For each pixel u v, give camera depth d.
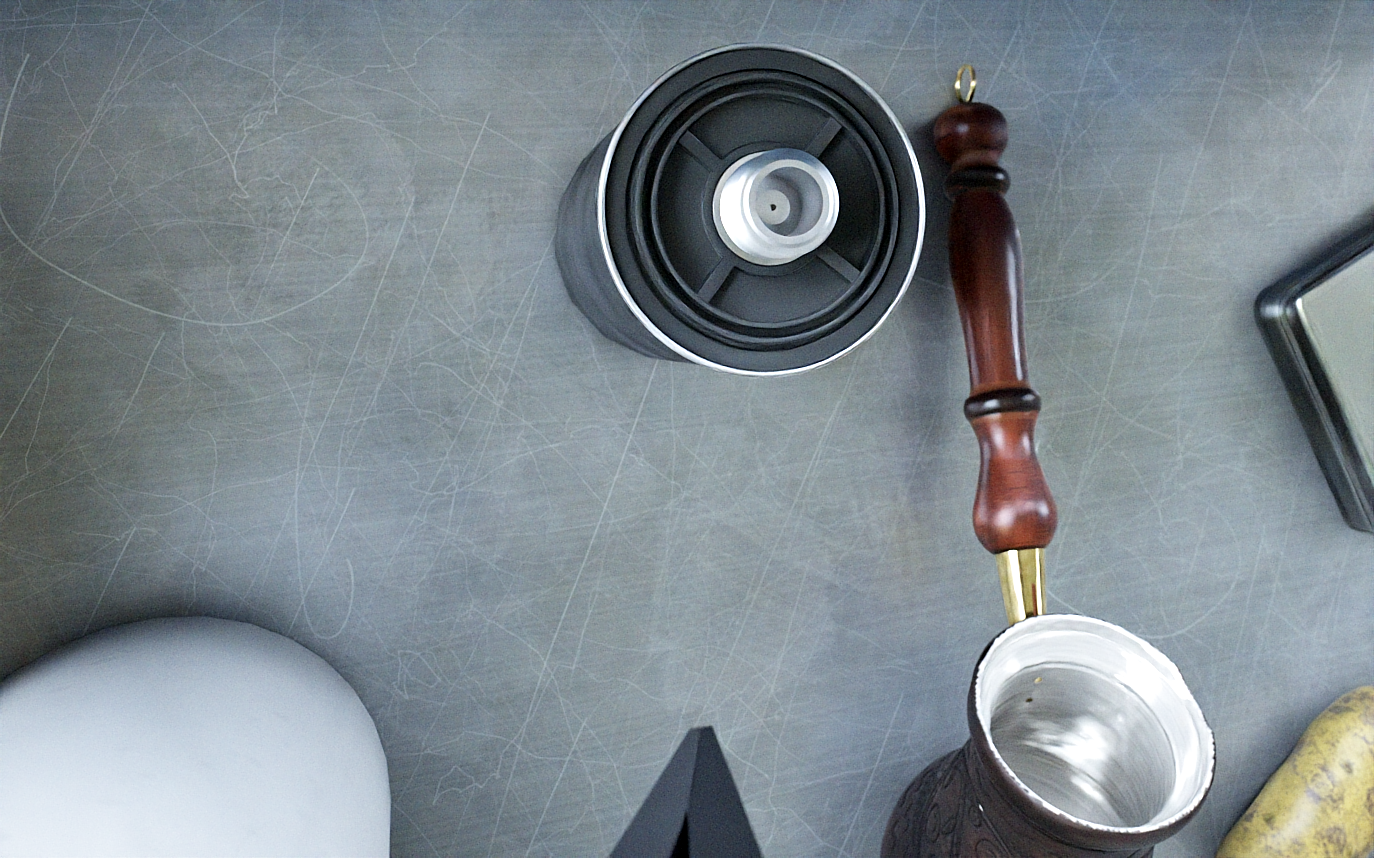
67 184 0.353
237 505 0.363
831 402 0.436
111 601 0.349
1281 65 0.525
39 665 0.321
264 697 0.304
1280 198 0.519
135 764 0.238
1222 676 0.488
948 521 0.449
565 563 0.397
